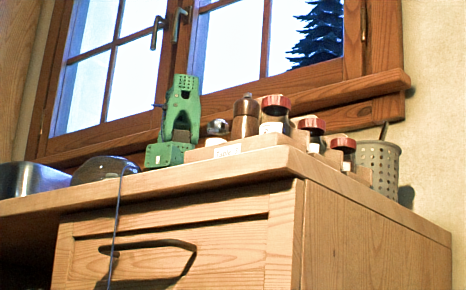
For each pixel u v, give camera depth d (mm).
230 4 1900
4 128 2391
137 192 1055
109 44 2195
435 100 1407
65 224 1189
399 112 1420
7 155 2383
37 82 2444
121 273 1070
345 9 1592
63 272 1152
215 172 965
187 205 1015
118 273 1075
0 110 2390
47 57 2396
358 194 1023
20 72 2485
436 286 1196
